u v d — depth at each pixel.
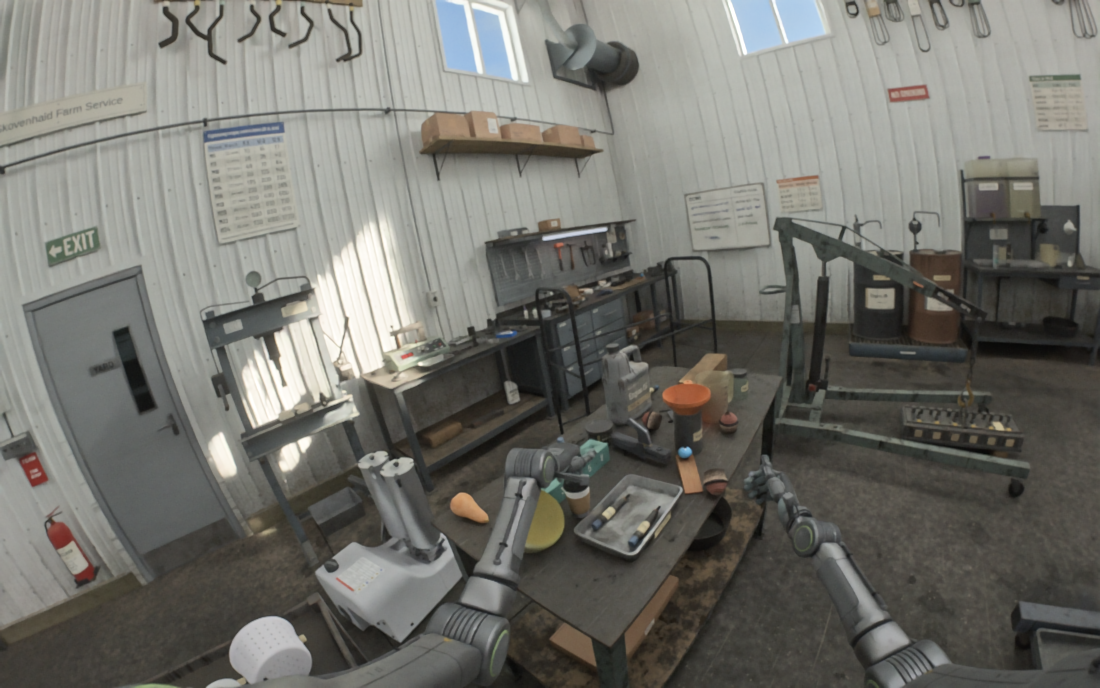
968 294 2.490
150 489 1.728
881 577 1.054
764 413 1.152
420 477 1.888
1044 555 0.627
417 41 2.917
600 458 1.086
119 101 1.352
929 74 2.071
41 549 1.070
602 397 3.646
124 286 1.617
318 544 2.101
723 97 3.830
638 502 0.900
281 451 2.428
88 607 1.222
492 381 3.819
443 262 3.355
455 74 3.254
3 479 0.946
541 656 1.042
